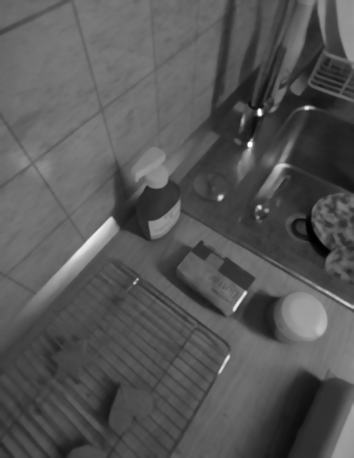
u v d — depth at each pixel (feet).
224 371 1.132
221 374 1.127
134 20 0.884
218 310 1.260
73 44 0.750
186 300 1.282
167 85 1.234
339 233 2.083
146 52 1.008
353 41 1.861
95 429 0.985
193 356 1.107
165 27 1.025
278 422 1.045
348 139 2.021
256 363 1.148
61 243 1.178
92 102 0.914
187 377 1.069
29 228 0.971
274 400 1.082
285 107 2.004
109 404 1.071
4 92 0.664
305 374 1.129
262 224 2.147
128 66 0.968
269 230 2.120
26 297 1.167
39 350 1.169
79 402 1.074
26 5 0.608
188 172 1.687
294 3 1.134
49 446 1.004
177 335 1.203
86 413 1.056
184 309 1.208
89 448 0.943
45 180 0.918
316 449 0.845
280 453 0.998
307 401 1.081
